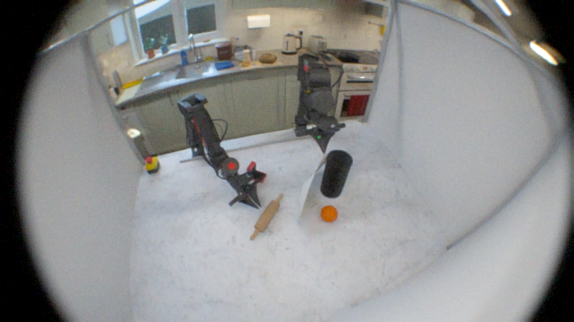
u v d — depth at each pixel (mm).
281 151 1047
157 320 443
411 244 716
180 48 1751
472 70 461
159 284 546
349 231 766
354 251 708
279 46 2109
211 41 1830
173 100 1640
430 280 304
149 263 594
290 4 1507
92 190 455
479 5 157
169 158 981
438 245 700
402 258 677
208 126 684
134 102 1461
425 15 554
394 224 784
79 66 351
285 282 623
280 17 1832
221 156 751
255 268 651
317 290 606
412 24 645
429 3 1620
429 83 691
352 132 1183
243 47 1822
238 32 1835
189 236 706
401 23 703
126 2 1044
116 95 1471
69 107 333
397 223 787
